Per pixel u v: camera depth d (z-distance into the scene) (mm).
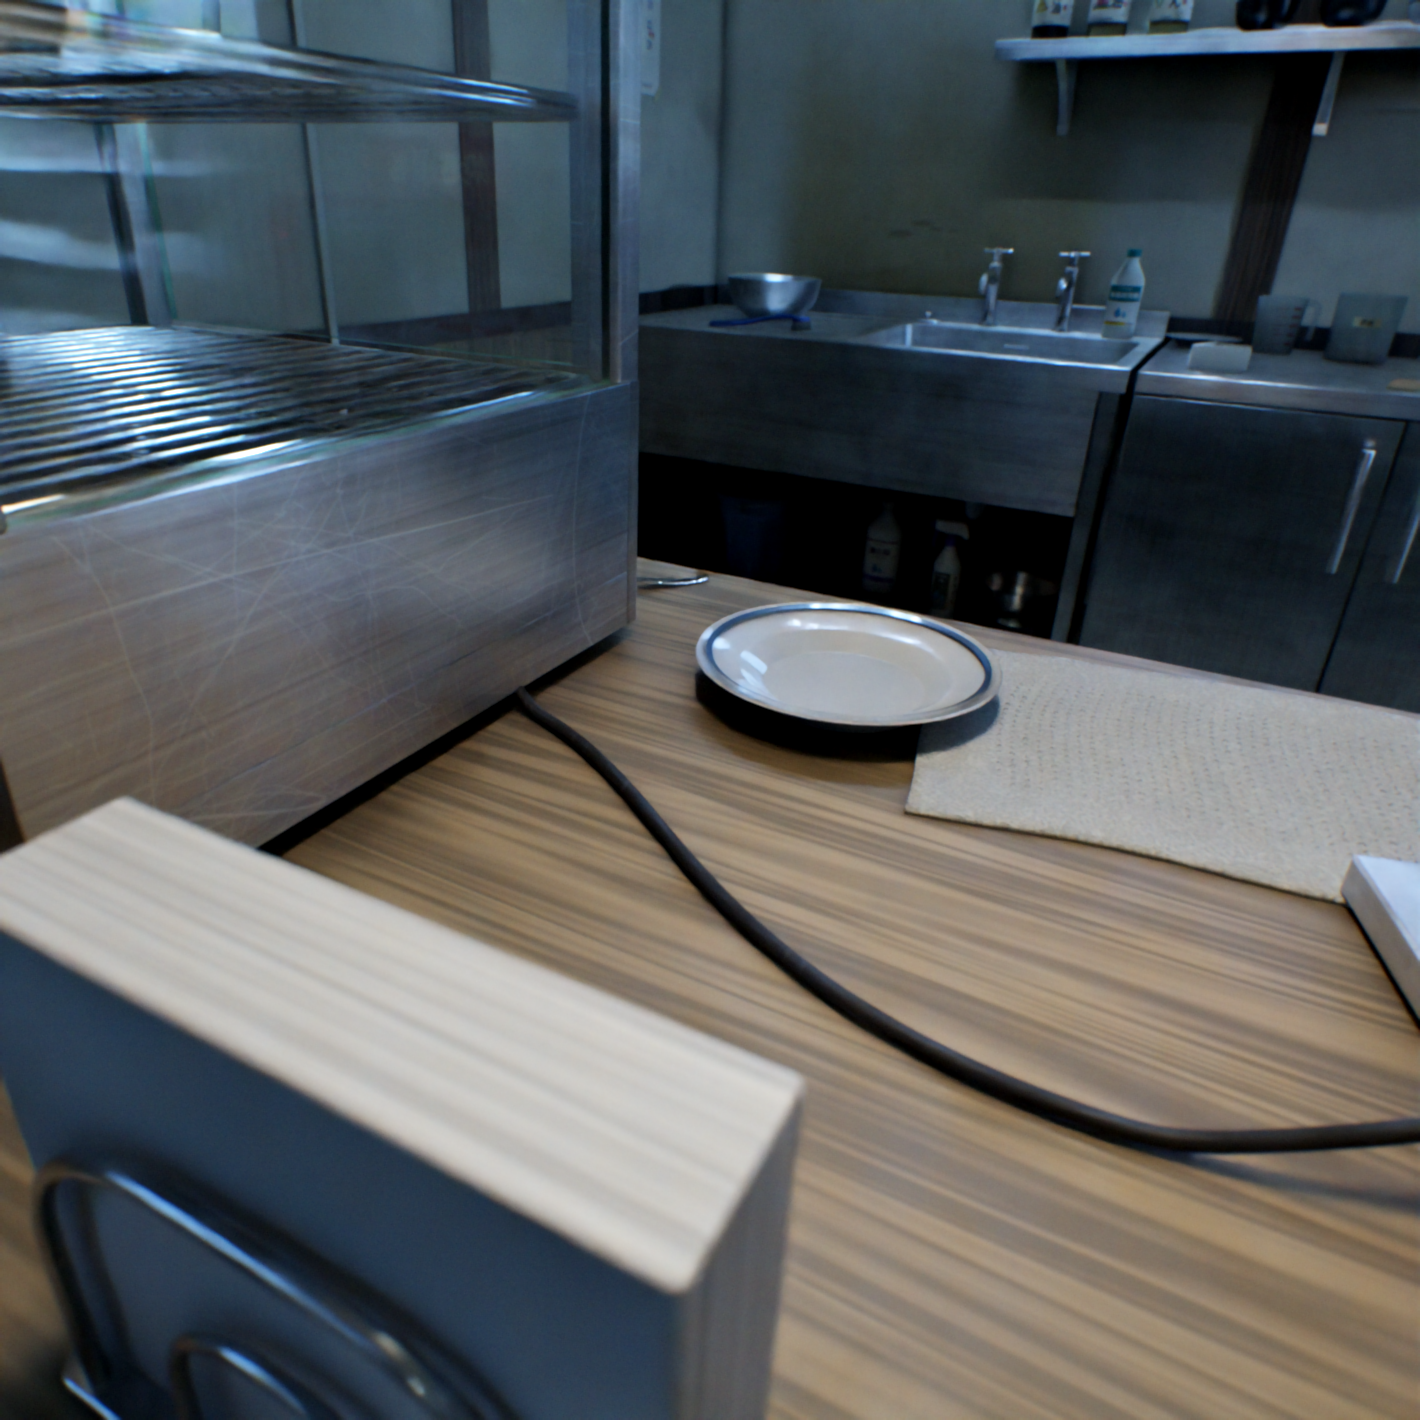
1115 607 2139
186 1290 191
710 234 2873
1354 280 2263
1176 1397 230
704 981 349
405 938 168
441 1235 136
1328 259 2271
